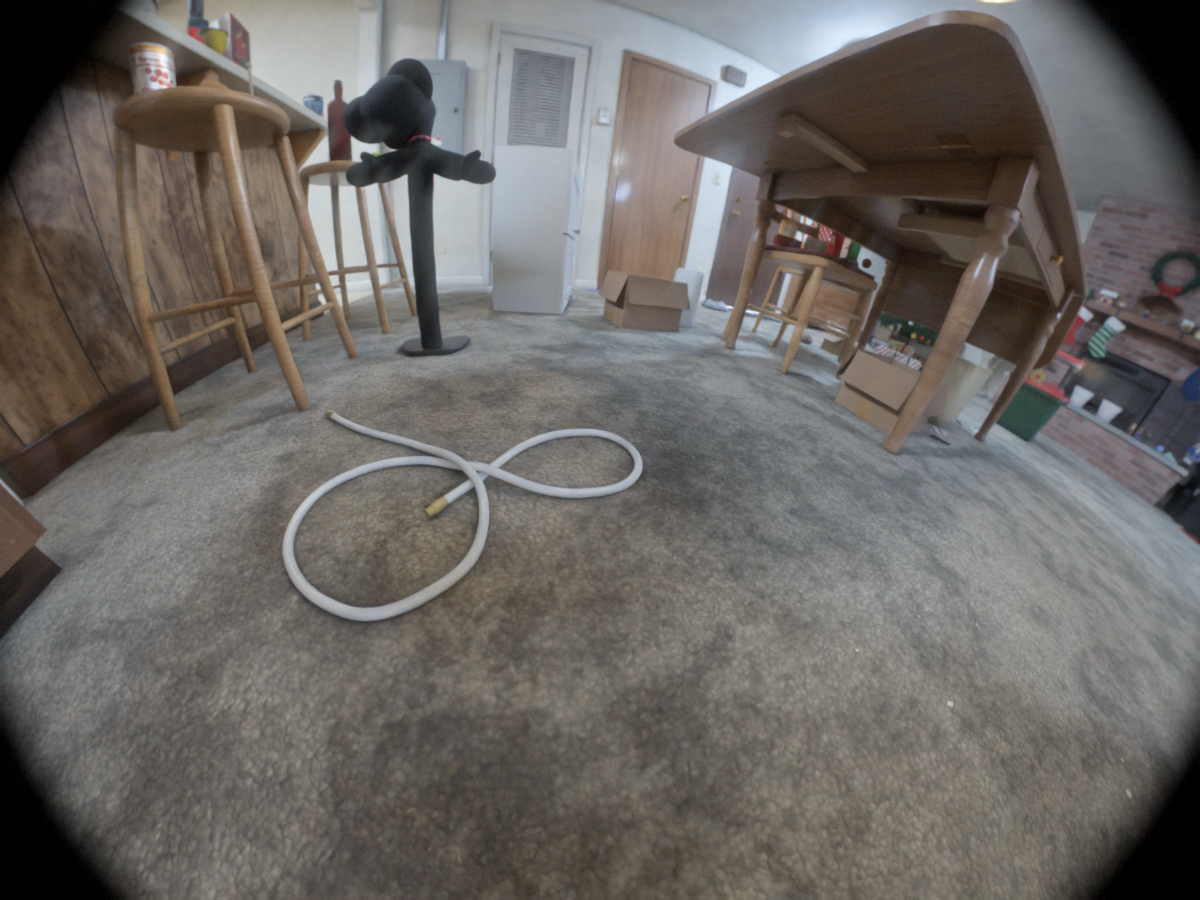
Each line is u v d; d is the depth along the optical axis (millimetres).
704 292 2929
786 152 668
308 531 295
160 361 330
